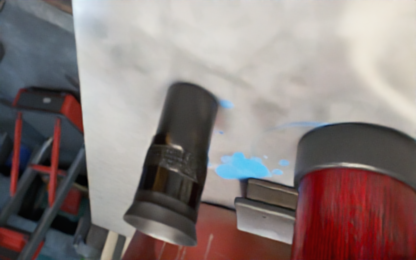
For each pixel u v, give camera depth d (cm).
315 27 12.8
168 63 17.5
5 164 405.9
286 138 20.3
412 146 16.5
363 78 14.3
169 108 18.1
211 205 35.8
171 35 15.7
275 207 25.5
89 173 41.0
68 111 241.3
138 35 16.4
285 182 25.8
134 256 36.5
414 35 11.9
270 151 22.3
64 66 223.1
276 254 35.0
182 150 16.9
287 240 30.9
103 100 23.3
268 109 18.3
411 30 11.7
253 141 21.9
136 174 35.6
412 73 13.3
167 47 16.5
